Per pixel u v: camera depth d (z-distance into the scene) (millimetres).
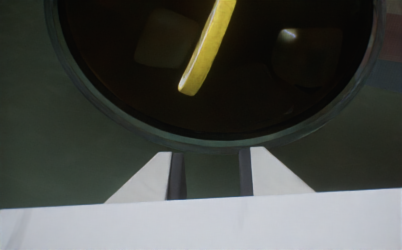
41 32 717
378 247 74
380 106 707
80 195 572
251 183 143
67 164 594
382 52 419
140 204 83
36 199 563
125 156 610
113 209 82
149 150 619
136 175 146
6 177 575
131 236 78
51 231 80
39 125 622
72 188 576
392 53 419
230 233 77
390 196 81
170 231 78
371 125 684
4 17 727
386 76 428
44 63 683
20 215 83
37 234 79
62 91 658
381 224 77
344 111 694
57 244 77
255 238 76
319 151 648
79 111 642
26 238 79
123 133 630
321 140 659
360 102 707
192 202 83
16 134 611
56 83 665
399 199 81
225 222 79
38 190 570
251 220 79
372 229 76
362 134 673
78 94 658
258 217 79
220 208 81
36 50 696
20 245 78
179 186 144
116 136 626
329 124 677
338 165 638
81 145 612
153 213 81
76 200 568
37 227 80
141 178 145
